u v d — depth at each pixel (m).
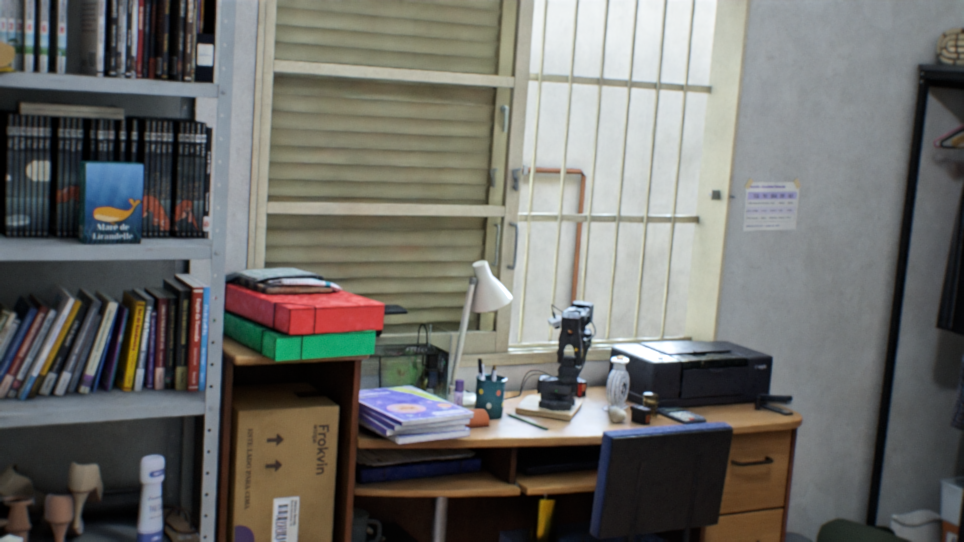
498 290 3.378
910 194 4.159
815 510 4.249
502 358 3.571
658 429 3.143
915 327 4.331
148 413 2.771
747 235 3.920
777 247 3.984
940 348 4.406
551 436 3.158
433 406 3.079
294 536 3.051
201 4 2.831
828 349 4.158
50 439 3.020
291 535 3.047
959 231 4.033
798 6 3.868
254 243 3.175
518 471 3.285
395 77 3.293
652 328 6.102
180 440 3.121
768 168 3.916
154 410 2.776
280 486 3.014
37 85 2.554
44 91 2.887
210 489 2.865
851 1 3.964
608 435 3.067
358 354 2.943
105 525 3.001
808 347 4.115
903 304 4.286
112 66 2.706
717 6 3.887
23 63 2.684
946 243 4.336
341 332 2.913
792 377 4.103
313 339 2.871
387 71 3.279
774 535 3.587
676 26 5.884
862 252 4.159
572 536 3.435
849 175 4.077
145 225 2.824
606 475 3.086
